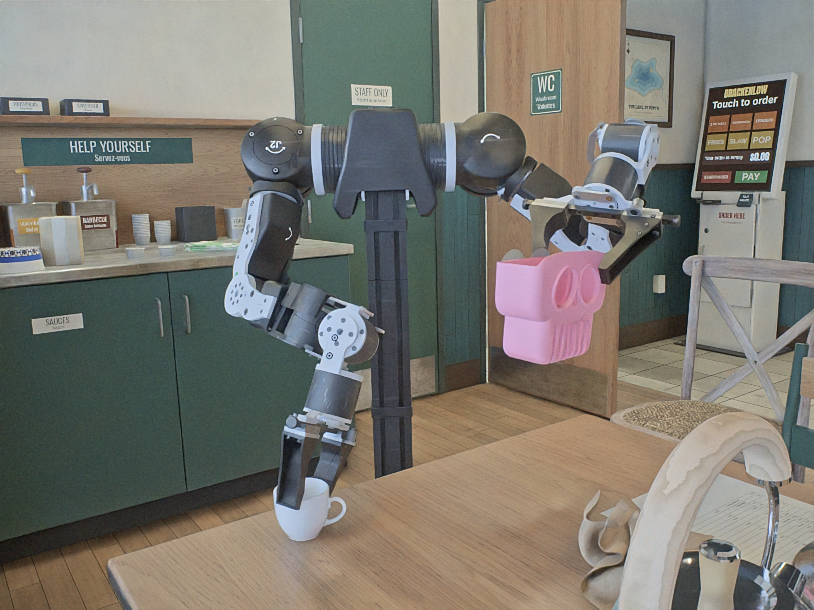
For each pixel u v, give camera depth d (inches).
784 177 174.09
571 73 128.29
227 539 31.47
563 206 31.82
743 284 171.89
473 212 148.78
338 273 105.03
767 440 15.62
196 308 93.44
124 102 106.97
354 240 133.13
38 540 88.33
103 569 84.68
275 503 30.12
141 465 91.96
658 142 33.15
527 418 133.67
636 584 13.69
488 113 40.76
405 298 42.19
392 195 41.10
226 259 94.30
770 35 172.40
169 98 110.66
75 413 86.45
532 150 138.10
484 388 153.17
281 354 101.43
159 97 109.78
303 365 103.70
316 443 30.38
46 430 84.79
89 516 88.99
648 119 176.51
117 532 93.71
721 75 184.02
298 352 102.95
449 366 150.56
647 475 36.93
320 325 32.11
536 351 27.45
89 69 103.59
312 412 30.66
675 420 75.05
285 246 39.88
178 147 111.83
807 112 167.66
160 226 107.53
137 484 91.98
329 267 104.03
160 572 28.89
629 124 32.98
